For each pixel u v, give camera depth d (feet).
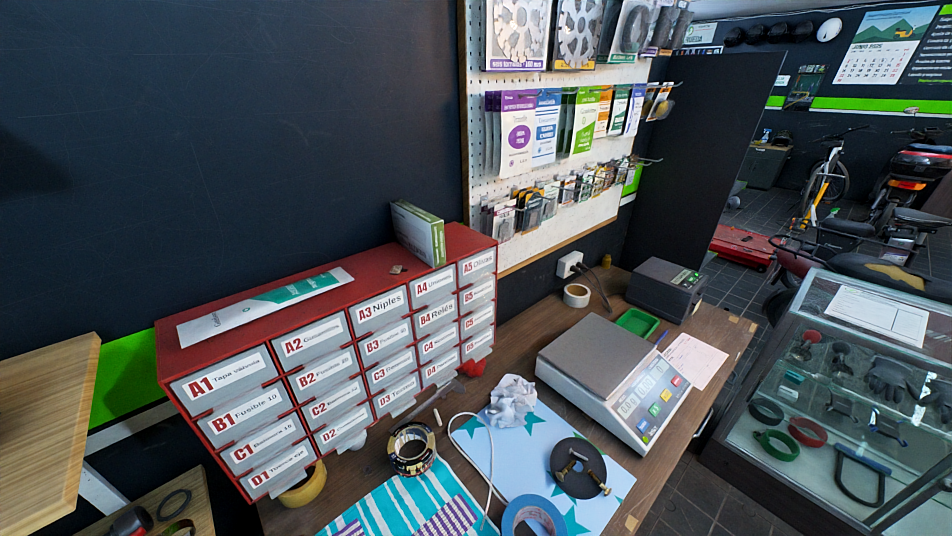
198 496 1.919
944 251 11.360
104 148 1.354
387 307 1.979
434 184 2.508
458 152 2.542
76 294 1.463
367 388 2.137
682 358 3.411
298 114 1.755
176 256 1.644
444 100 2.293
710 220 4.431
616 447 2.611
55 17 1.163
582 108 2.772
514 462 2.514
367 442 2.667
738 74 3.724
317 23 1.660
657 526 4.568
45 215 1.319
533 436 2.693
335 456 2.571
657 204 4.873
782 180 17.504
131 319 1.622
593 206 4.170
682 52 18.686
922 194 14.288
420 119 2.229
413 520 2.194
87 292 1.483
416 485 2.354
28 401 1.181
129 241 1.510
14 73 1.152
